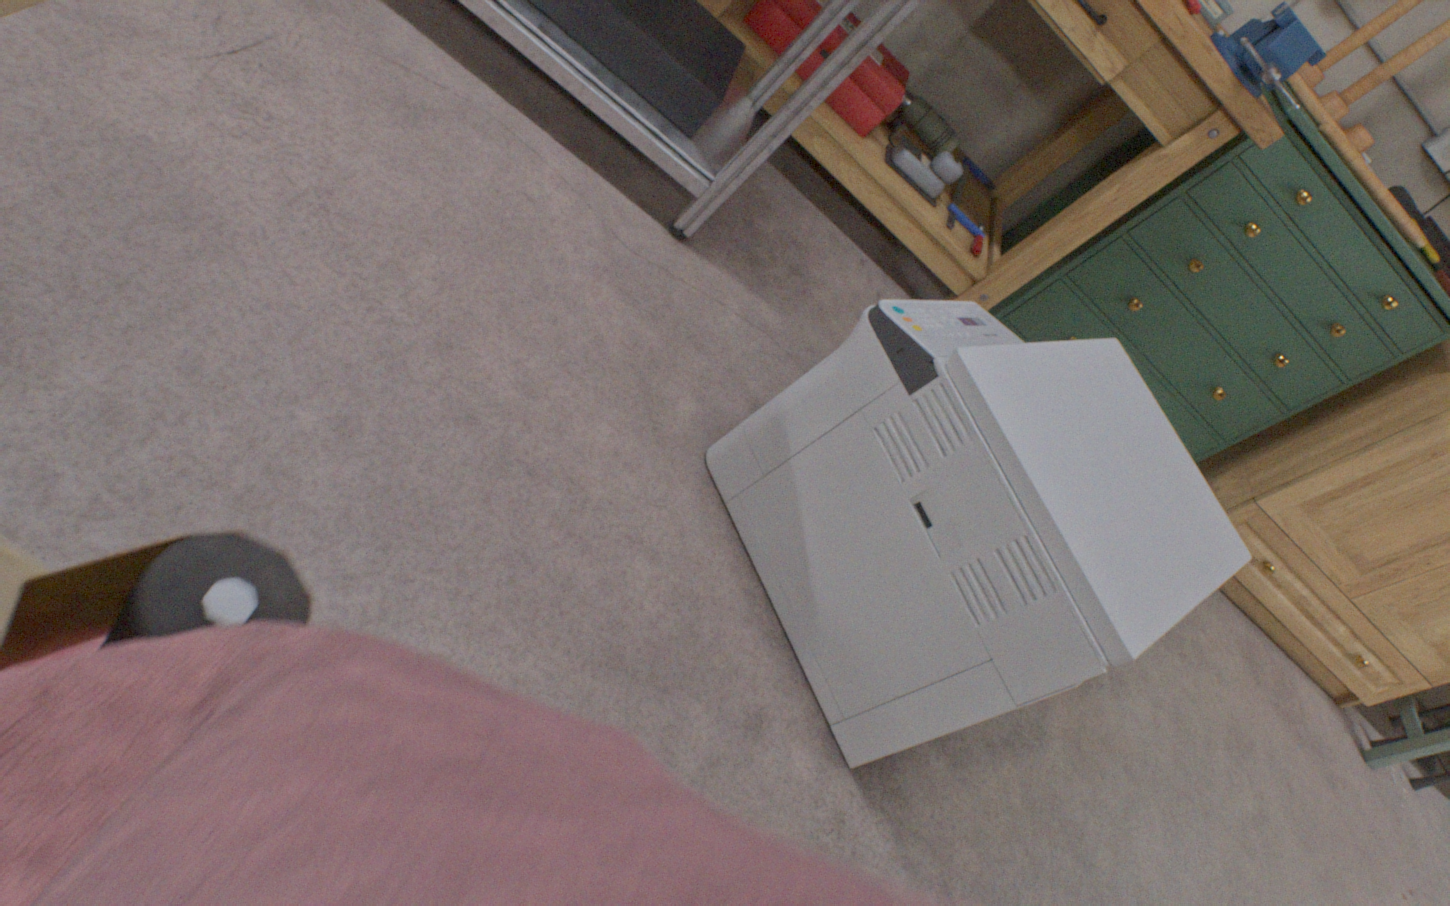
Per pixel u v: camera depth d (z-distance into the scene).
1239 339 2.397
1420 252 2.337
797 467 1.463
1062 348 1.532
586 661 1.247
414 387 1.285
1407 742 2.879
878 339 1.341
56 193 1.086
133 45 1.259
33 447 0.939
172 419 1.046
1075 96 2.561
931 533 1.323
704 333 1.783
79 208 1.095
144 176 1.173
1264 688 2.706
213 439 1.066
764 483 1.512
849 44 1.545
